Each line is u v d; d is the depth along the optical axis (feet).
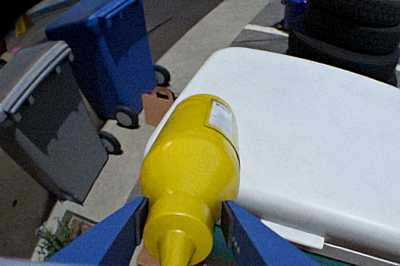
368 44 4.263
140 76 5.162
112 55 3.999
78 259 0.206
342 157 0.977
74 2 10.441
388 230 0.875
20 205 4.716
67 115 3.575
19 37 9.230
